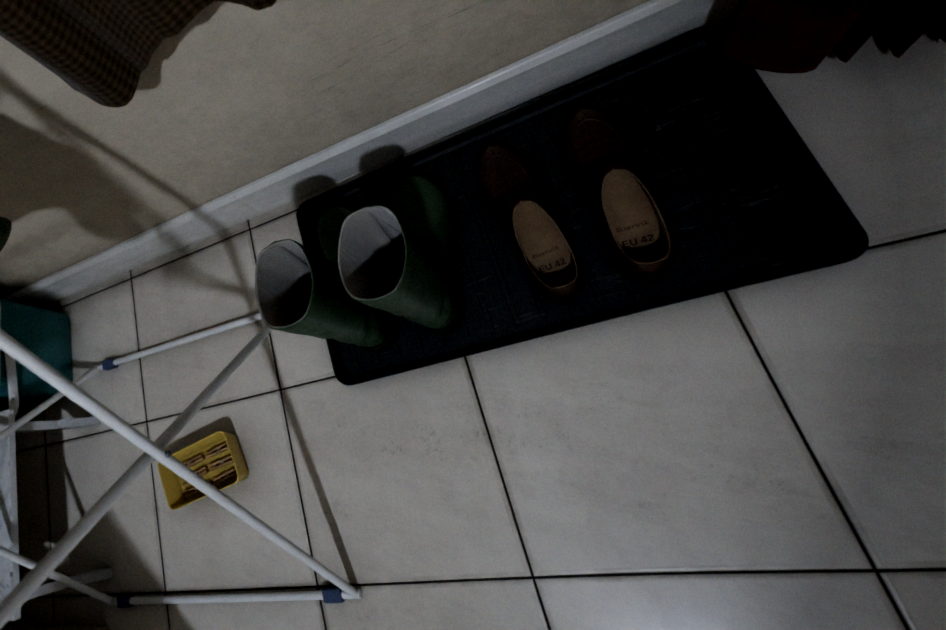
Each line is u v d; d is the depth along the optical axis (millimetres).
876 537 645
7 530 1096
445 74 875
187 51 740
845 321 693
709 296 768
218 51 749
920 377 652
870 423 665
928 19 632
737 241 759
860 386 675
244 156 1014
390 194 1027
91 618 1244
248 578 1057
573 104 910
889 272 682
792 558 676
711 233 776
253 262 1205
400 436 958
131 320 1367
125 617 1193
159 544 1186
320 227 1069
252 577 1053
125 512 1253
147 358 1313
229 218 1215
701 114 811
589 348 832
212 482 1139
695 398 753
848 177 719
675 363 773
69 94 783
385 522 941
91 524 544
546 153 917
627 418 789
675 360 773
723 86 804
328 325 754
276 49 763
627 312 793
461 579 862
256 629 1026
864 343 681
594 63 881
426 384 952
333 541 983
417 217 952
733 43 754
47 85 758
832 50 754
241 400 1149
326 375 1057
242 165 1043
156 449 631
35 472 1445
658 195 817
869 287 688
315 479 1026
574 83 896
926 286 664
